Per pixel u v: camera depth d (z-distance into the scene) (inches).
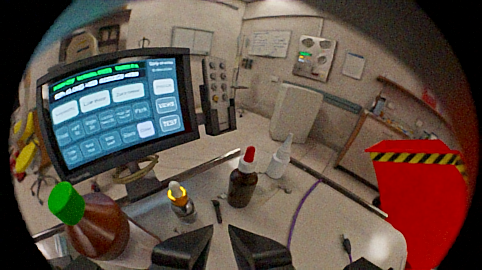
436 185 7.68
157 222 5.76
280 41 73.11
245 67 83.29
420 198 11.03
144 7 31.67
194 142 65.69
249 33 84.80
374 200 38.98
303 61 69.33
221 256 4.93
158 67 6.81
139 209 6.07
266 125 96.32
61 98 2.64
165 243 2.00
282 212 7.67
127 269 2.77
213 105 10.75
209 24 68.45
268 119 107.77
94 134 5.07
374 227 6.14
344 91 62.28
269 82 94.70
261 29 76.76
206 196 8.02
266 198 8.53
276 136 77.14
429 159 10.21
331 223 6.94
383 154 20.90
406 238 10.73
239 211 7.45
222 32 79.58
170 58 7.11
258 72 97.17
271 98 99.36
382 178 21.06
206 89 10.35
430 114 25.84
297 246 5.66
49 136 2.41
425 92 22.48
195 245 2.24
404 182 15.69
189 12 52.71
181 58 7.66
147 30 45.66
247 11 73.64
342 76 59.20
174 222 6.06
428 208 8.19
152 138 8.08
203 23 65.25
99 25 16.53
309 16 50.49
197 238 2.70
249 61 80.84
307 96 61.73
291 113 68.06
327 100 71.20
